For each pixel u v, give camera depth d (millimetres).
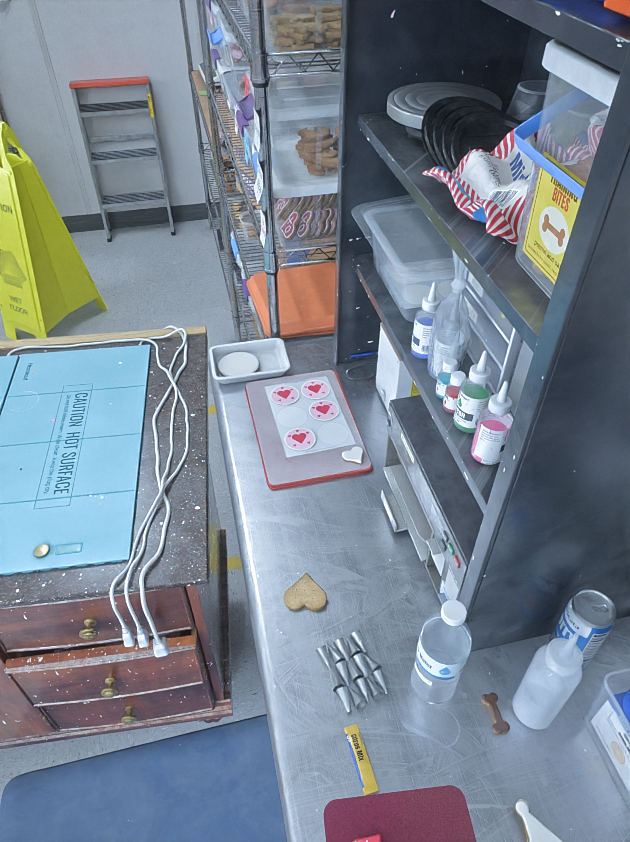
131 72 3280
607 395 593
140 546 1117
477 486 800
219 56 1921
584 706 882
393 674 914
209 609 1334
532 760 832
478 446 813
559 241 605
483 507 788
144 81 3235
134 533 1137
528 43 1047
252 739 1686
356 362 1436
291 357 1450
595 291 499
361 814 784
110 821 1554
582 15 481
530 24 535
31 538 1120
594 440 638
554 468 656
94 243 3678
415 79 1046
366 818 781
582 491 700
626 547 817
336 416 1284
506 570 787
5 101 3245
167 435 1317
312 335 1588
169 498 1195
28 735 1445
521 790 807
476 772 822
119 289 3322
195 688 1390
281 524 1107
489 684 904
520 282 668
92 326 3081
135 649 1225
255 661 1858
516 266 692
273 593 1009
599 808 794
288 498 1149
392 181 1159
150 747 1680
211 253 3594
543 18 516
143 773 1629
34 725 1413
